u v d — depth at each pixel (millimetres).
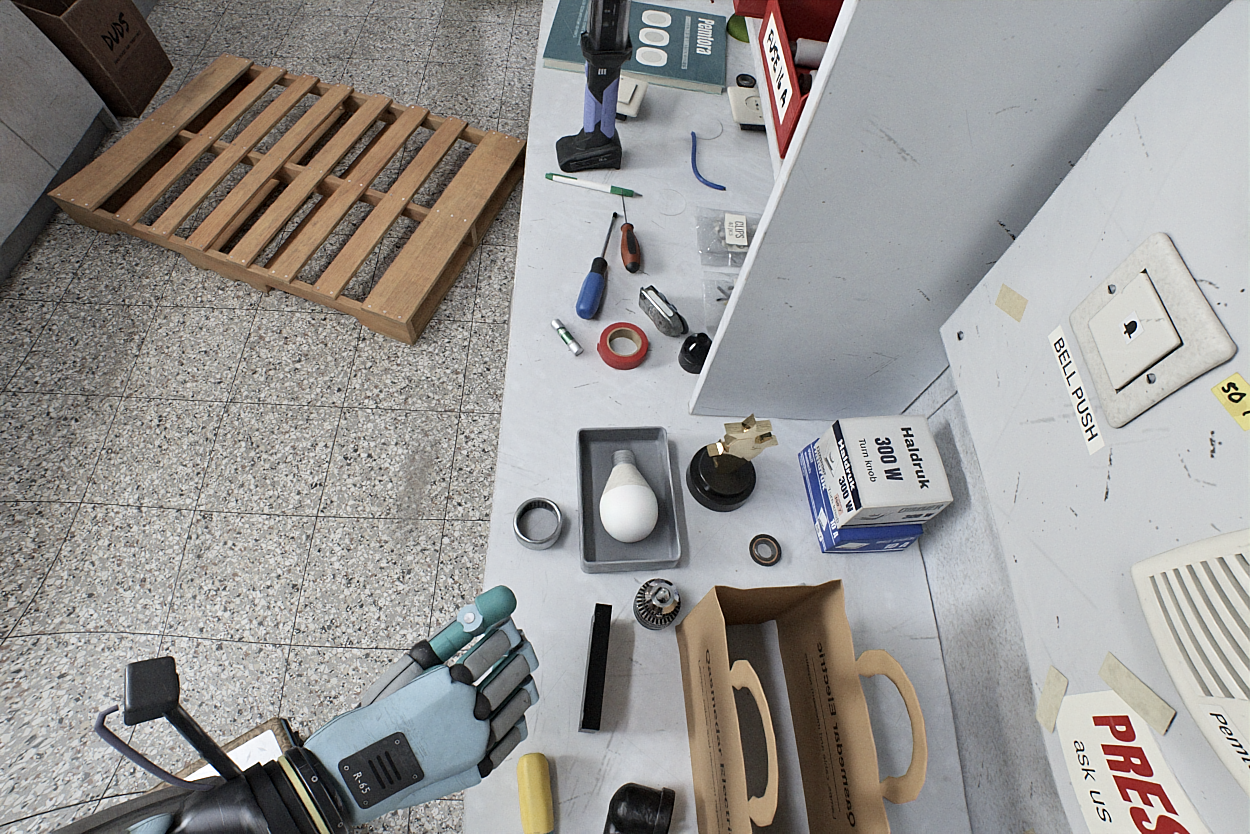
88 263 1821
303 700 1344
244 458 1591
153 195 1833
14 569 1398
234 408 1653
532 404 738
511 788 551
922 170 444
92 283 1789
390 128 2064
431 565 1516
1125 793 346
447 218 1903
